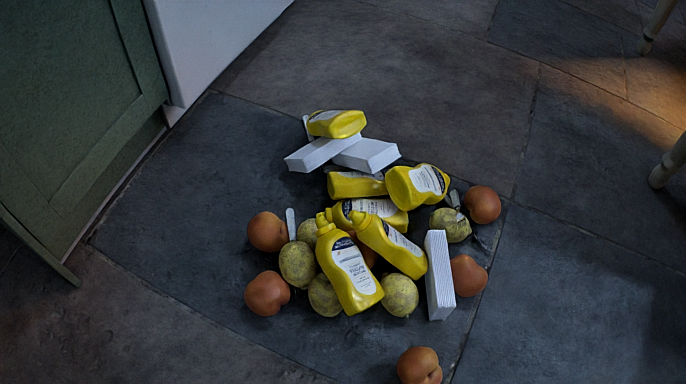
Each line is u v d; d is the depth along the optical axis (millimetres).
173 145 1077
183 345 797
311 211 990
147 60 839
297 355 806
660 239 987
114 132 830
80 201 874
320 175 1046
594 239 980
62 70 634
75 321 795
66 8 581
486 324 856
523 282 911
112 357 763
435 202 967
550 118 1206
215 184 1017
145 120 917
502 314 869
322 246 786
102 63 725
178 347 794
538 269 930
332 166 1040
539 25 1495
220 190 1008
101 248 901
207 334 815
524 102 1235
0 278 825
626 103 1287
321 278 809
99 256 891
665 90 1365
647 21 1673
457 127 1157
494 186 1054
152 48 838
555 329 849
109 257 890
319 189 1024
